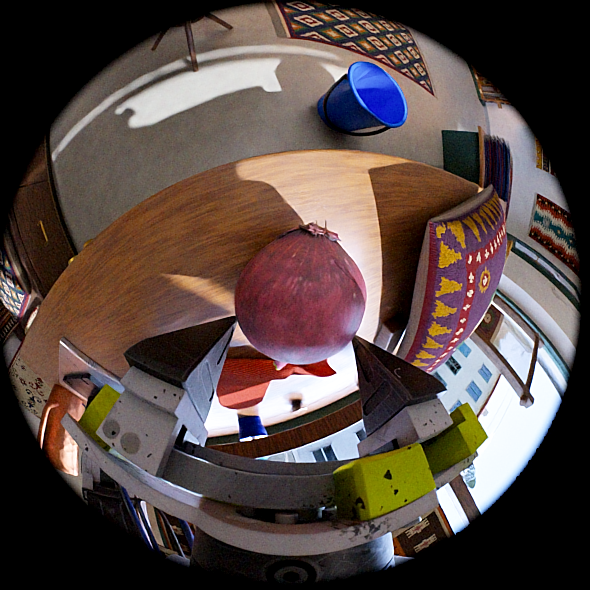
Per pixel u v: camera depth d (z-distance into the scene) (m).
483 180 0.388
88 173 0.191
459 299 0.097
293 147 0.473
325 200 0.098
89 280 0.063
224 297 0.116
